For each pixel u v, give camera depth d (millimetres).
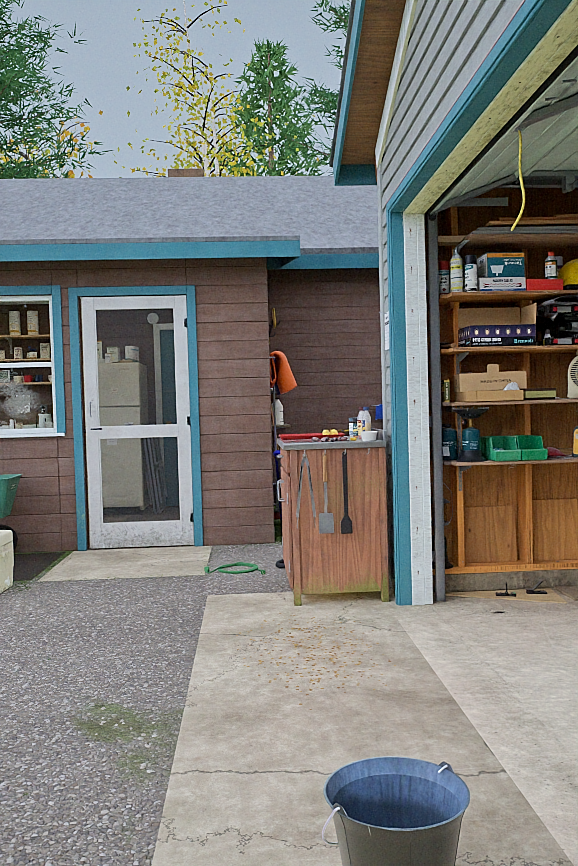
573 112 3172
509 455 4123
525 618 3833
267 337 6122
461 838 1911
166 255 5758
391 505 4391
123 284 6043
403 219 4079
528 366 4391
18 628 3907
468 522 4517
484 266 4188
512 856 1829
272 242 5789
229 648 3484
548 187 4188
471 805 2066
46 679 3140
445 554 4404
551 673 3050
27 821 2048
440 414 4166
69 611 4216
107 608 4243
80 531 6064
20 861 1865
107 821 2036
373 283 8777
